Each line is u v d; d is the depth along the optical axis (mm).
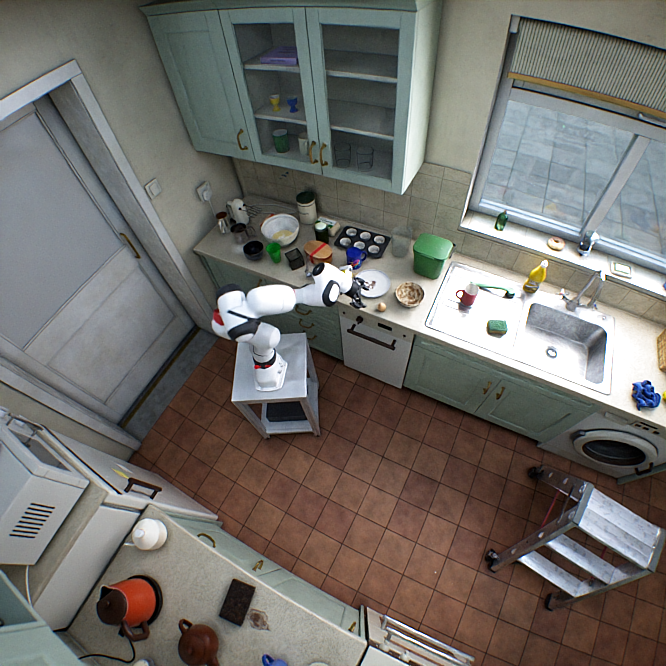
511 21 1028
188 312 2745
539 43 1037
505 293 1808
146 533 1153
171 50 1374
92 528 1071
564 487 1578
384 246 2004
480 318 1731
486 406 2045
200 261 2330
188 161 1908
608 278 1606
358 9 961
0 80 953
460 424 2334
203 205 2157
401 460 2231
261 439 2364
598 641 1541
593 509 1325
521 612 1684
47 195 1506
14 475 865
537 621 1647
